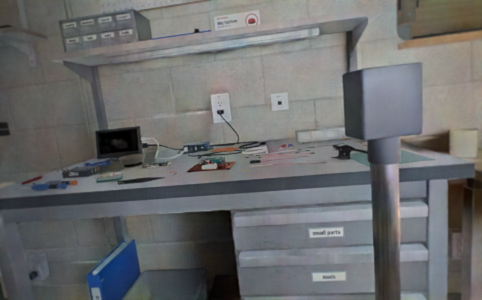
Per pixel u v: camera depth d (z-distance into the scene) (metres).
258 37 0.945
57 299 1.409
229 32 0.896
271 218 0.594
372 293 0.626
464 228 1.053
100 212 0.671
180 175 0.686
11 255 0.717
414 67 0.284
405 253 0.574
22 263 0.746
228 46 0.964
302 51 1.091
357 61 1.075
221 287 1.104
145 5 1.102
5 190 0.734
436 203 0.575
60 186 0.667
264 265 0.613
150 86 1.179
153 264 1.316
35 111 1.255
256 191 0.581
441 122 1.077
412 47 1.020
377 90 0.286
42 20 1.184
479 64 1.031
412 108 0.290
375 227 0.329
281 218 0.591
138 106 1.199
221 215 1.239
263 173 0.617
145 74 1.173
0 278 1.426
